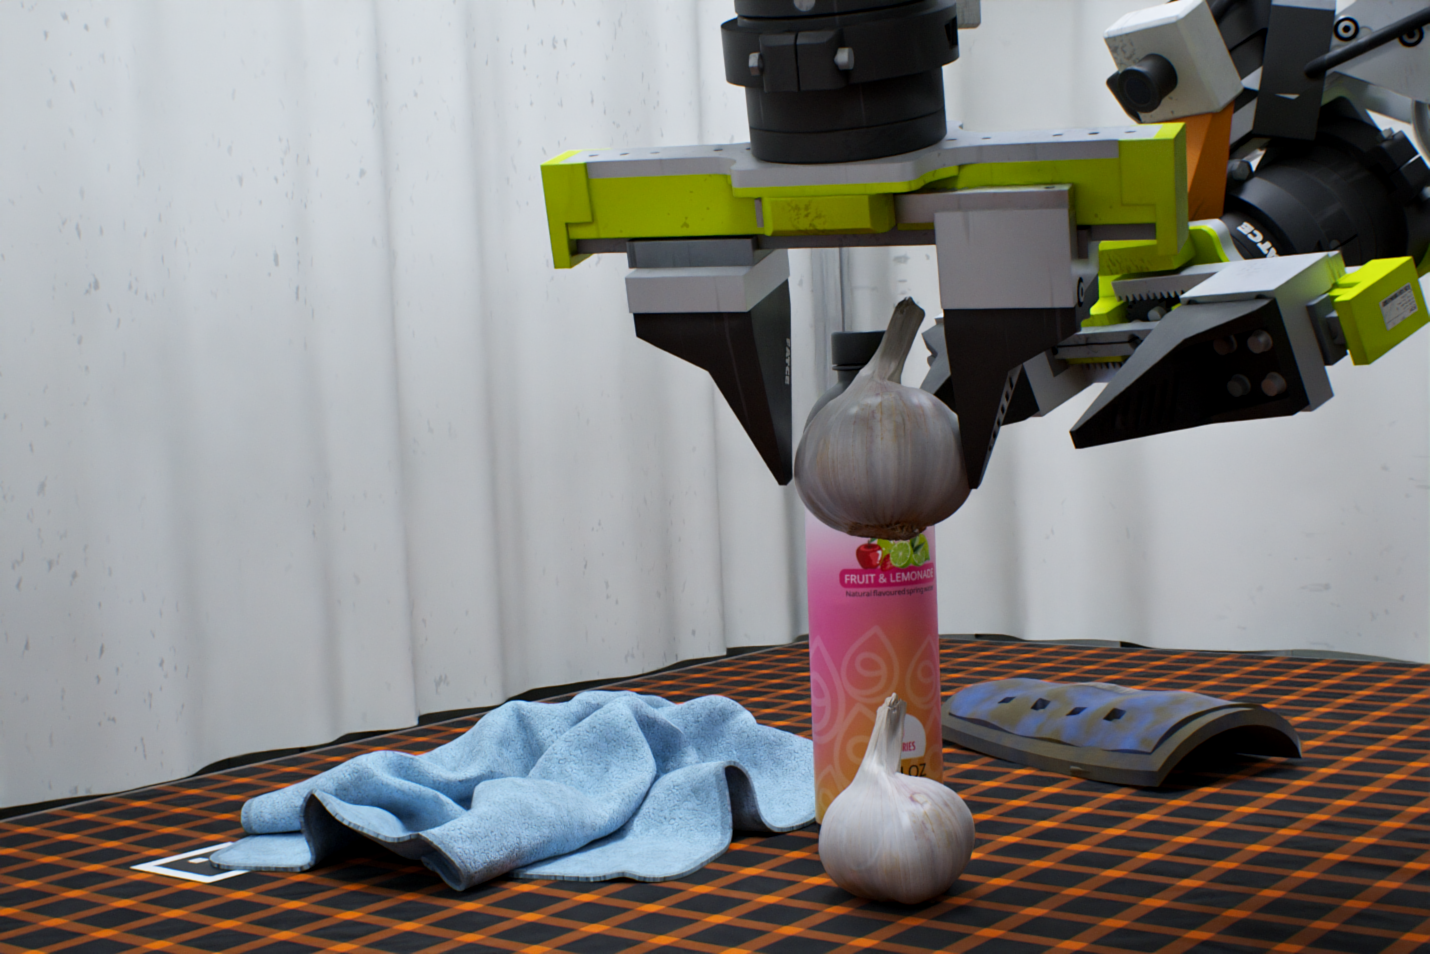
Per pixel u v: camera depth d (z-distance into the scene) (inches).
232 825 36.67
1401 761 38.04
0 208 38.78
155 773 40.93
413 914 29.96
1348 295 23.77
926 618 32.63
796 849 33.03
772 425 24.24
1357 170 27.94
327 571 45.22
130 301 40.60
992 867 31.32
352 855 33.91
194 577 42.50
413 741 44.58
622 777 34.89
